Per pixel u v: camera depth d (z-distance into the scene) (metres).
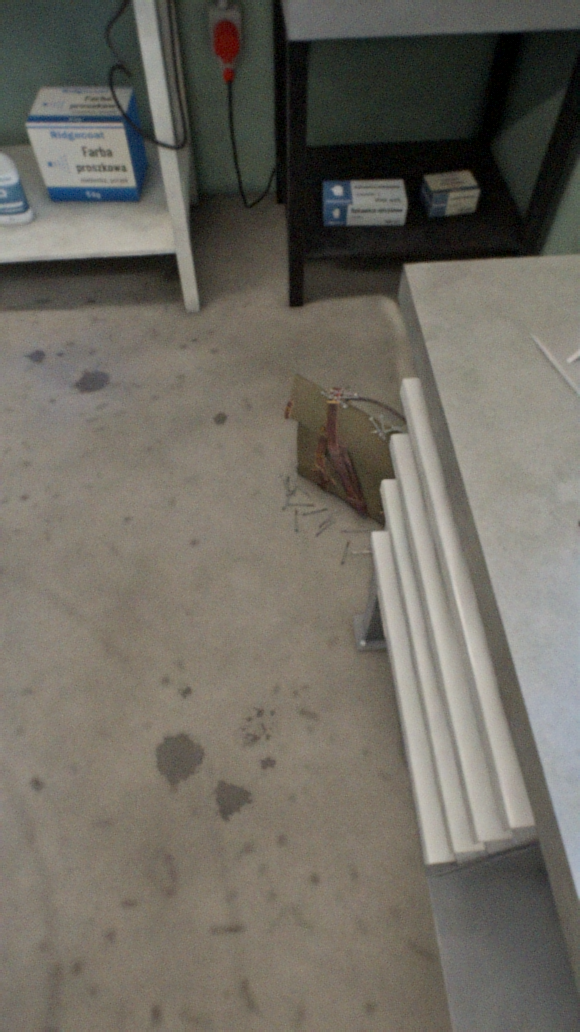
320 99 2.050
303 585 1.464
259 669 1.359
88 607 1.437
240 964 1.086
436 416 0.578
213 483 1.616
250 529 1.544
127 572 1.483
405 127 2.144
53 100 1.774
